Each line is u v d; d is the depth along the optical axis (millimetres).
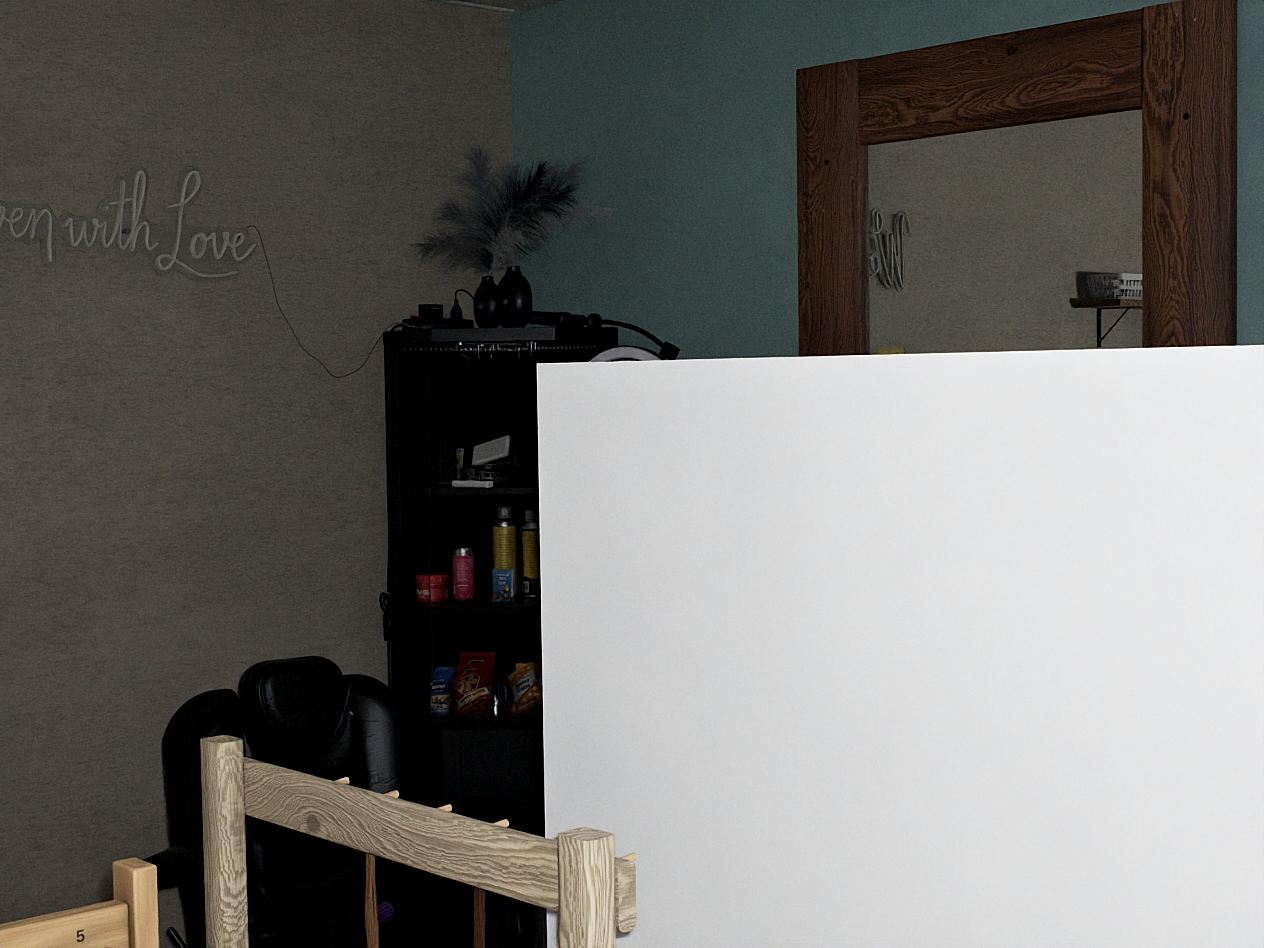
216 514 4549
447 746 4717
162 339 4438
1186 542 1365
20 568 4218
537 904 1594
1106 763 1424
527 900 1604
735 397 1694
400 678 4832
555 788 1908
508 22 5109
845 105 4177
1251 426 1323
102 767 4368
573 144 4940
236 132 4554
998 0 3915
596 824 1864
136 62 4371
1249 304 3525
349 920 3692
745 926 1717
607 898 1506
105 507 4353
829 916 1640
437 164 4963
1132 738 1407
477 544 5031
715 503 1719
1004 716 1492
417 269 4929
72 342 4285
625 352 4363
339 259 4765
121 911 1544
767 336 4453
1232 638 1342
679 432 1749
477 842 1651
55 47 4236
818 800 1643
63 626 4292
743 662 1702
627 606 1814
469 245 4741
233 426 4574
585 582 1858
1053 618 1453
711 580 1728
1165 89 3582
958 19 3993
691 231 4627
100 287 4328
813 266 4271
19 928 1486
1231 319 3510
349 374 4716
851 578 1603
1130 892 1414
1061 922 1462
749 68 4454
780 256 4409
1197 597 1361
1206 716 1360
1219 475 1343
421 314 4821
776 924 1688
